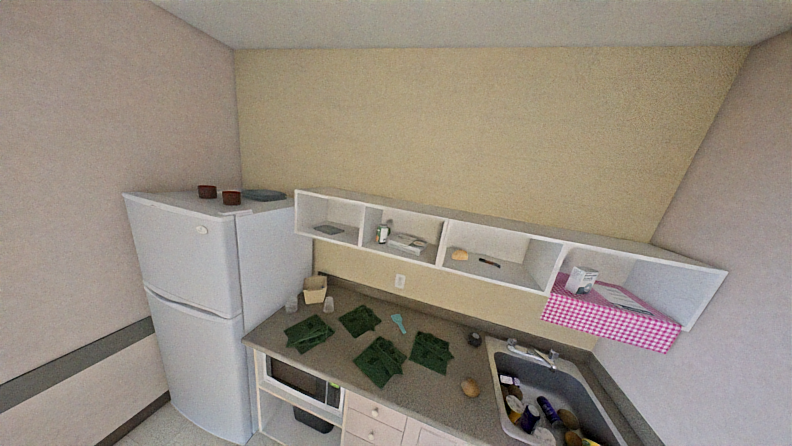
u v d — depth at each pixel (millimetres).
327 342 1077
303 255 1412
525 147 1040
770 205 642
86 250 968
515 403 971
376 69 1153
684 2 641
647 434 814
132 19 957
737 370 637
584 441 851
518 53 962
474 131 1087
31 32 750
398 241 1136
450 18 840
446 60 1049
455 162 1150
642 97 880
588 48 892
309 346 1029
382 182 1297
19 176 782
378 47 1118
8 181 765
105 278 1042
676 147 886
